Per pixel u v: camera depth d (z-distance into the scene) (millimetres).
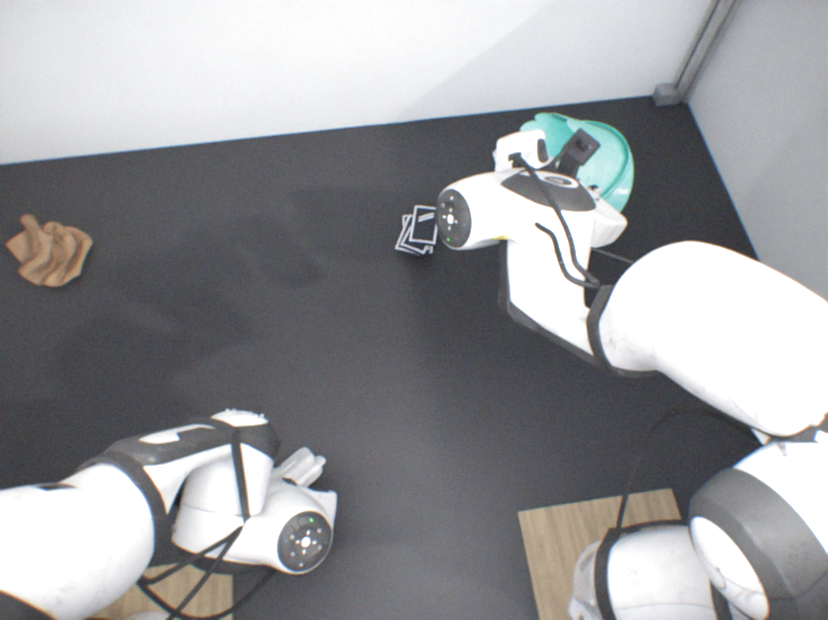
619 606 638
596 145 783
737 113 1283
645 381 1151
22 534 411
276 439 737
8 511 417
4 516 411
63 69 1182
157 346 1179
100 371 1156
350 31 1198
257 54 1214
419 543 1021
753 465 402
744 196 1295
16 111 1254
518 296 697
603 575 655
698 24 1308
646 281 476
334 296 1230
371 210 1325
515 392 1140
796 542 353
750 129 1248
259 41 1188
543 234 656
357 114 1398
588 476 1071
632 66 1389
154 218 1313
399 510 1044
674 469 1077
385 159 1388
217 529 683
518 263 686
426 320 1206
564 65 1356
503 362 1167
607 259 1271
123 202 1332
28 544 410
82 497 476
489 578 997
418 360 1168
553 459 1084
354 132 1424
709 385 421
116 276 1248
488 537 1025
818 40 1038
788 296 400
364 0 1142
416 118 1437
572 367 1163
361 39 1218
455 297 1230
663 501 1041
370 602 980
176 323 1201
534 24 1246
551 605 969
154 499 531
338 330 1196
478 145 1408
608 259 1271
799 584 349
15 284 1239
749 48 1219
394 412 1122
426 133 1424
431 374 1155
